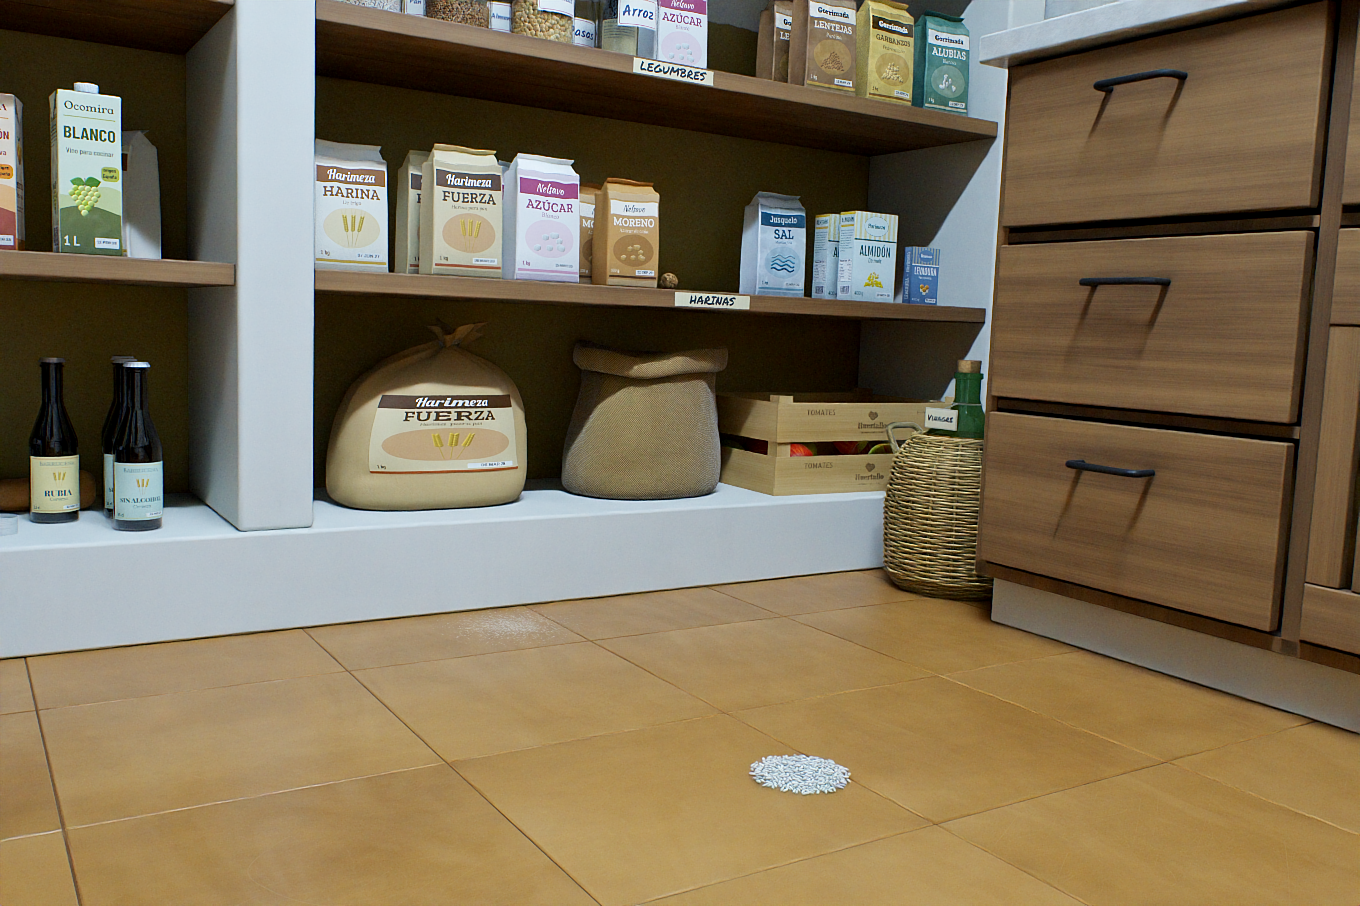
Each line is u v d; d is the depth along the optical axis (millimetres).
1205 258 1433
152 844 955
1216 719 1384
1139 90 1506
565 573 1834
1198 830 1064
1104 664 1602
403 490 1779
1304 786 1182
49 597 1447
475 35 1680
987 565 1774
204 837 971
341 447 1780
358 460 1762
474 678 1429
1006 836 1035
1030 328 1667
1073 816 1085
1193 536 1456
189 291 1841
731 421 2231
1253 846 1035
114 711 1264
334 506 1813
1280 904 928
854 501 2142
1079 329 1595
